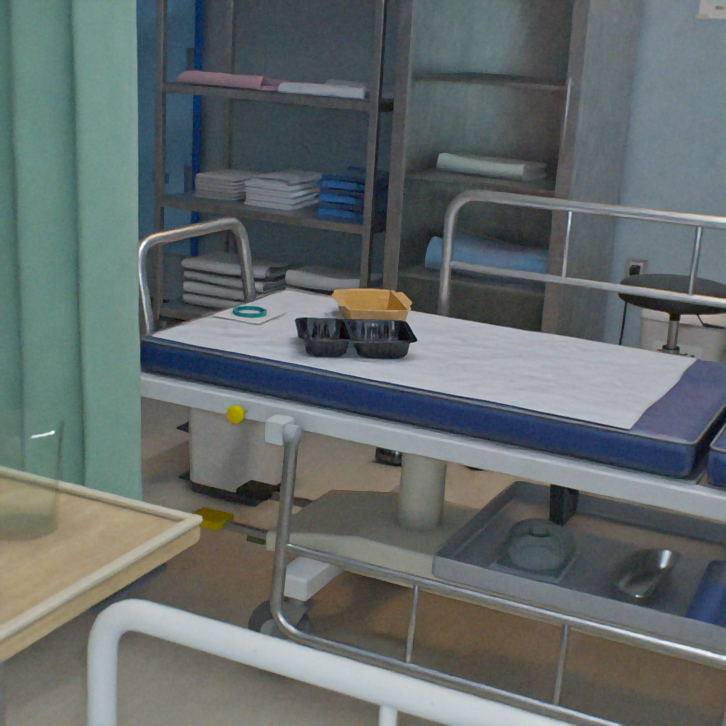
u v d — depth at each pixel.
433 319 2.751
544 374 2.372
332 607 2.809
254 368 2.366
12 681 2.434
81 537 1.043
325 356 2.393
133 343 2.235
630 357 2.533
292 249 4.959
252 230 5.020
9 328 2.218
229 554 3.048
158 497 3.372
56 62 2.067
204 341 2.458
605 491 2.089
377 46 4.056
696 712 2.472
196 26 4.892
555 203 2.685
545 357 2.494
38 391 2.193
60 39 2.061
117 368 2.211
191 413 3.349
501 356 2.482
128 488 2.294
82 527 1.063
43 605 0.911
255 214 4.386
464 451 2.186
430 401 2.222
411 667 2.226
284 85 4.287
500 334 2.656
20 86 2.060
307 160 4.847
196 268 4.664
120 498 1.114
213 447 3.343
